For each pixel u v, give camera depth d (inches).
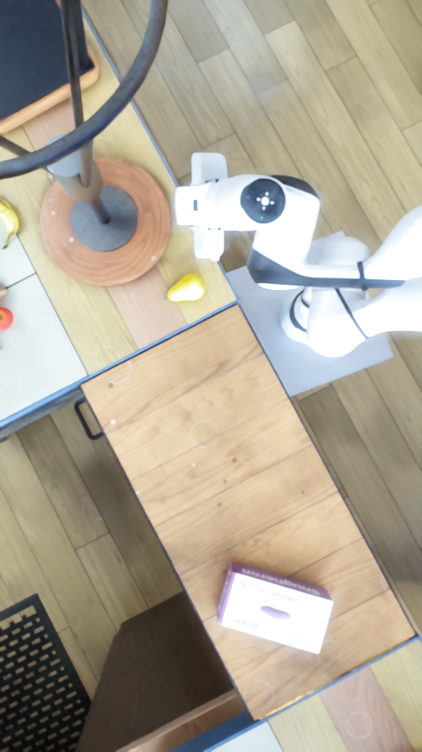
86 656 86.49
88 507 88.17
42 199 49.53
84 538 87.82
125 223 47.73
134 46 93.71
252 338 48.55
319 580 47.04
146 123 92.71
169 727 52.62
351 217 91.42
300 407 89.19
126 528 87.91
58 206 48.10
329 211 91.50
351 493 88.18
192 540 47.32
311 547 47.25
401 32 93.72
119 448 47.91
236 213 29.08
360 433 88.86
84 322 48.71
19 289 48.96
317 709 46.27
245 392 48.22
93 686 86.16
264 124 92.62
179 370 48.38
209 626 46.80
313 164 92.09
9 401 48.24
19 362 48.49
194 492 47.62
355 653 46.60
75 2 39.87
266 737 46.12
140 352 49.14
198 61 93.47
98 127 19.22
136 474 47.74
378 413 89.08
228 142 92.42
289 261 31.33
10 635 86.40
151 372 48.37
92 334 48.63
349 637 46.69
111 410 48.15
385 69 93.25
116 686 66.44
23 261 49.14
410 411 89.08
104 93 50.23
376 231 91.23
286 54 93.50
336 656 46.58
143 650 72.67
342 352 39.01
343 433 88.87
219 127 92.61
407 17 93.91
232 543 47.29
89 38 50.62
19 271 49.07
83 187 36.43
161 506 47.54
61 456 88.76
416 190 91.71
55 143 19.07
